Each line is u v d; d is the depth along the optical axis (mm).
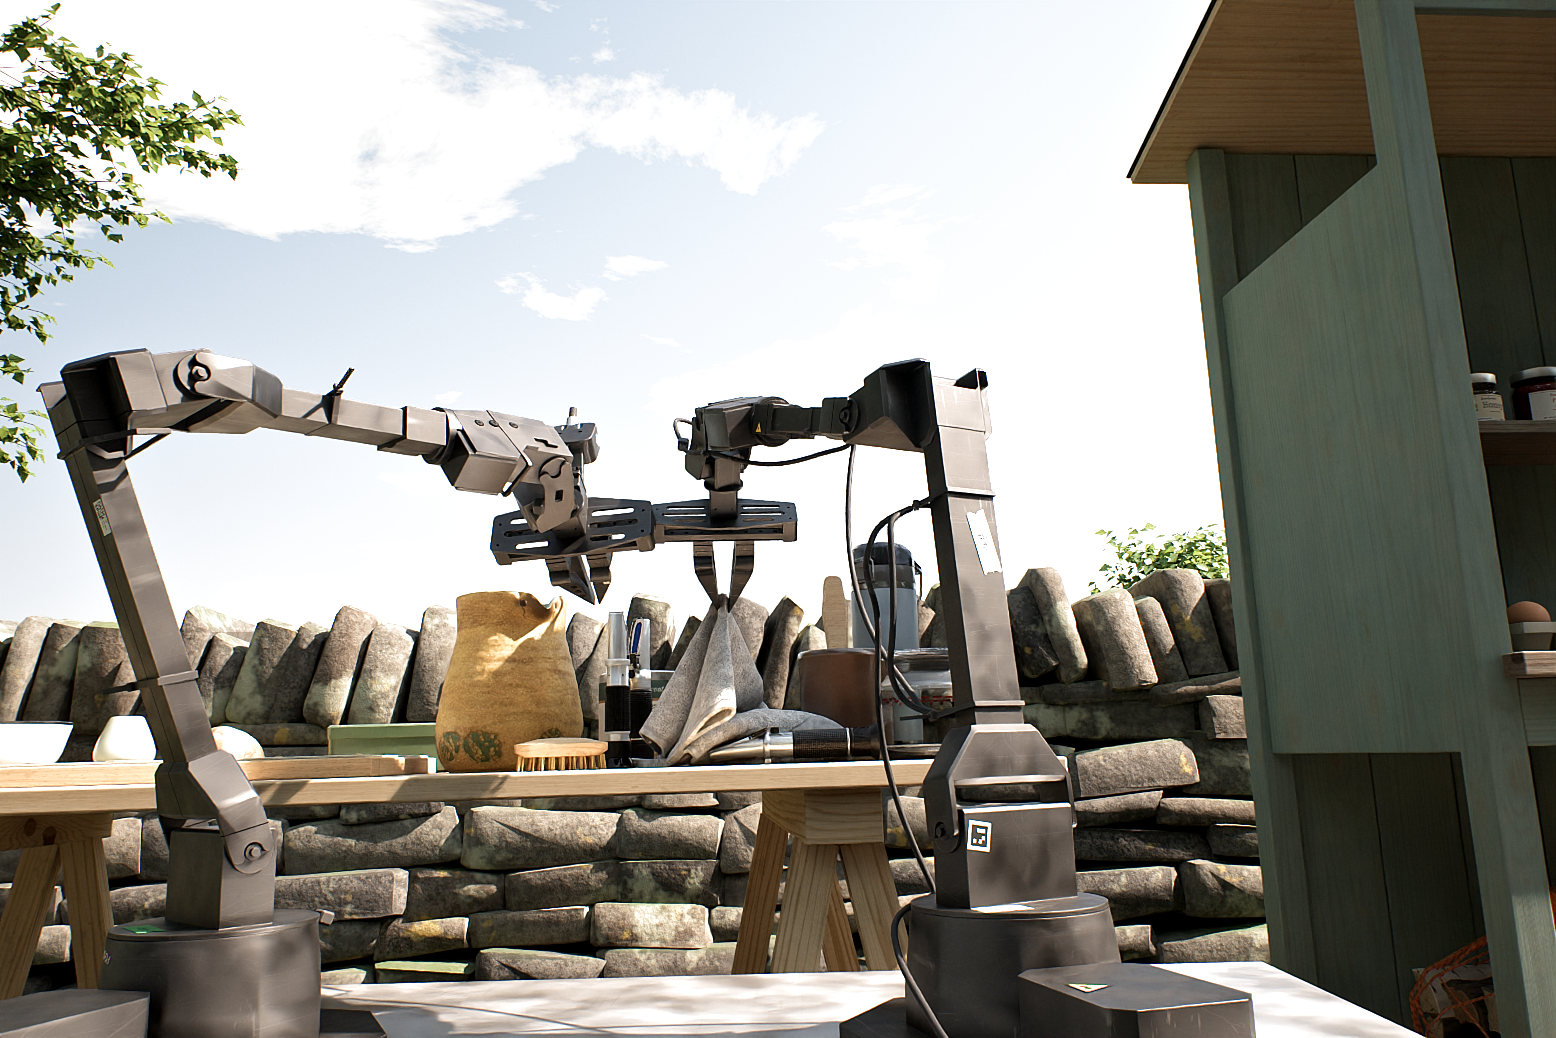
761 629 2261
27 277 6928
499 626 1244
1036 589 2333
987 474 815
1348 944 1629
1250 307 1704
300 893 2064
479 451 903
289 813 2137
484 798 992
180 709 737
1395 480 1364
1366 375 1419
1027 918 698
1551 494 1789
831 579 1392
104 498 724
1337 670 1490
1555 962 1156
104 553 741
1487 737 1197
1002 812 729
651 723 1186
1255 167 1860
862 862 1062
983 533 797
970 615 771
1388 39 1353
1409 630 1342
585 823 2143
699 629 1230
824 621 1369
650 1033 765
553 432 1004
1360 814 1667
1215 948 2161
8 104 6272
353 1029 761
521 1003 872
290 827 2131
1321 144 1863
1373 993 1619
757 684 1285
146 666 741
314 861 2109
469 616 1256
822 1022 781
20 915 1437
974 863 711
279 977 715
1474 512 1245
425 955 2114
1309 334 1546
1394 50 1351
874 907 1055
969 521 793
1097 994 585
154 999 681
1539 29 1672
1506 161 1899
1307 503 1556
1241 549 1716
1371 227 1405
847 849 1064
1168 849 2221
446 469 918
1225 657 2382
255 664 2177
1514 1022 1160
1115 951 710
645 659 1344
